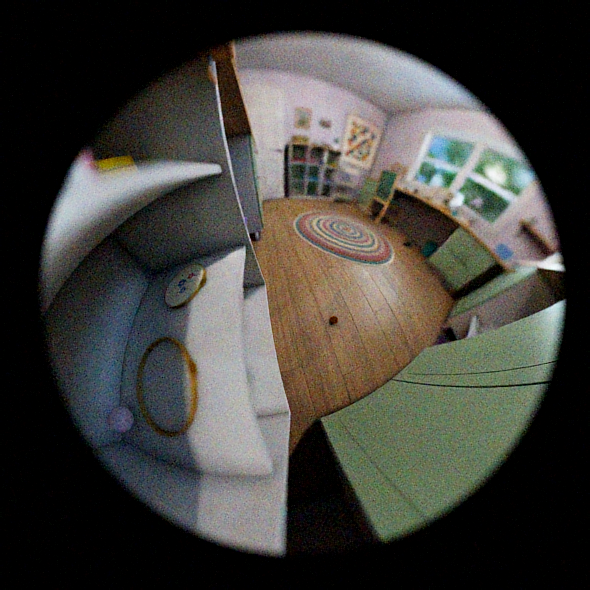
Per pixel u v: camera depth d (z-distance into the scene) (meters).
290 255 0.840
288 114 0.593
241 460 0.063
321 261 0.826
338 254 0.888
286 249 0.880
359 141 1.032
